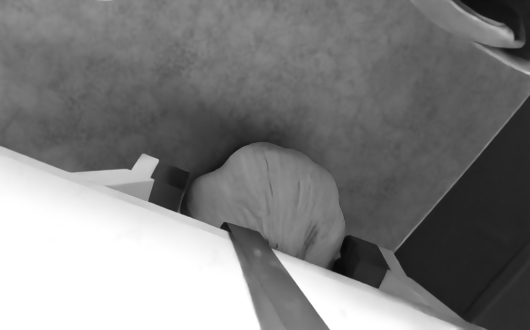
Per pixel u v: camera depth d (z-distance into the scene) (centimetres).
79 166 14.8
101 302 6.1
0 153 8.3
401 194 18.0
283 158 13.4
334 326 7.7
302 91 15.5
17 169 8.0
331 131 16.3
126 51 13.8
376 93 16.1
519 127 70.7
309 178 13.3
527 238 60.5
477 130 17.6
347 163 16.9
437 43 15.9
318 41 15.0
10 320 5.5
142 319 6.1
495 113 17.5
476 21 7.0
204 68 14.5
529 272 58.3
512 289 58.8
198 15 13.9
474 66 16.5
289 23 14.5
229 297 7.2
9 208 7.0
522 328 62.3
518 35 7.8
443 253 70.3
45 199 7.6
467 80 16.7
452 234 70.8
